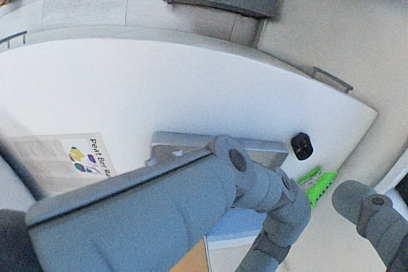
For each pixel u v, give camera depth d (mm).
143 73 154
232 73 170
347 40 321
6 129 141
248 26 812
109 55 134
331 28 368
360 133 284
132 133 197
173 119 195
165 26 753
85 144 193
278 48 649
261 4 509
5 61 88
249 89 185
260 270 72
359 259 232
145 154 222
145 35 337
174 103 182
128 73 150
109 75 147
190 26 775
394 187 253
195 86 173
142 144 211
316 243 381
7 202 123
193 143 196
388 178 210
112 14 646
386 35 200
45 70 121
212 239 334
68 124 170
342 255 285
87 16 609
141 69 151
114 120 181
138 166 235
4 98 114
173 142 189
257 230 346
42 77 124
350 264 250
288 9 556
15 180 160
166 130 203
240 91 185
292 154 277
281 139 247
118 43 129
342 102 219
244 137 231
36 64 113
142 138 204
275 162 264
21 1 325
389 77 220
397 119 210
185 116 195
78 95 151
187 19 748
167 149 219
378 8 192
